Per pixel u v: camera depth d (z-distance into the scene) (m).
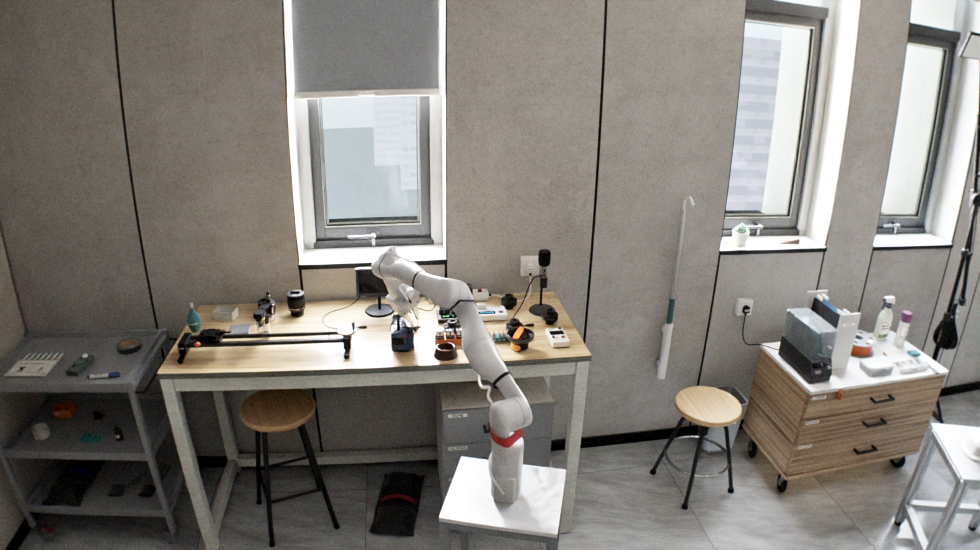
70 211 2.423
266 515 2.683
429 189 2.846
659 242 2.862
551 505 1.794
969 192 3.027
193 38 2.259
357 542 2.565
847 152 2.828
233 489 2.830
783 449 2.754
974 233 2.835
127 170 2.404
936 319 3.320
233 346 2.232
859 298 3.161
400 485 2.846
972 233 2.843
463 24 2.396
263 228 2.584
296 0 2.337
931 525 2.518
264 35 2.301
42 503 2.304
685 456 3.140
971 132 2.927
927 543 2.250
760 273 3.004
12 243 2.426
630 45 2.512
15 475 2.223
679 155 2.719
